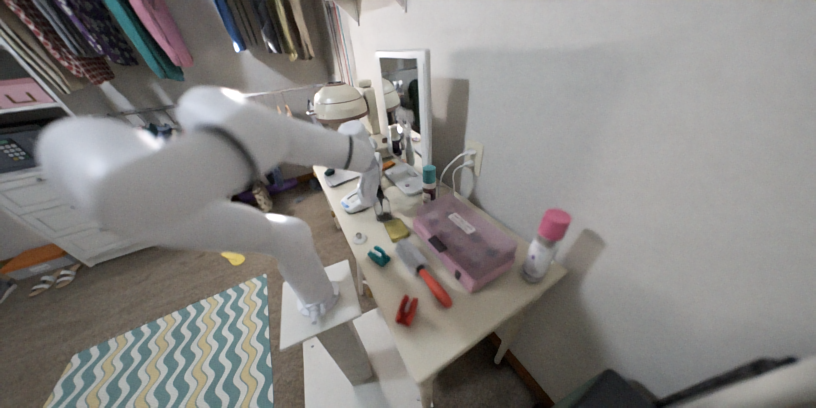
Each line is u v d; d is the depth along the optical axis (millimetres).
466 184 895
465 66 693
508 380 1007
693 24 313
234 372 1104
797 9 251
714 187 346
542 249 507
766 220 316
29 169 1435
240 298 1438
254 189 2109
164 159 206
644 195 423
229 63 1868
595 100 439
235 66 1895
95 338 1294
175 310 1404
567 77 467
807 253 297
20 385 1125
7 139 1360
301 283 553
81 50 1204
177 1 1583
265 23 1492
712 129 329
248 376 1086
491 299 553
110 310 1436
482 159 768
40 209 1478
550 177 575
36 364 1201
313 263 556
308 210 2179
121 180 188
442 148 955
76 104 1398
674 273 424
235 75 1923
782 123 281
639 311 500
